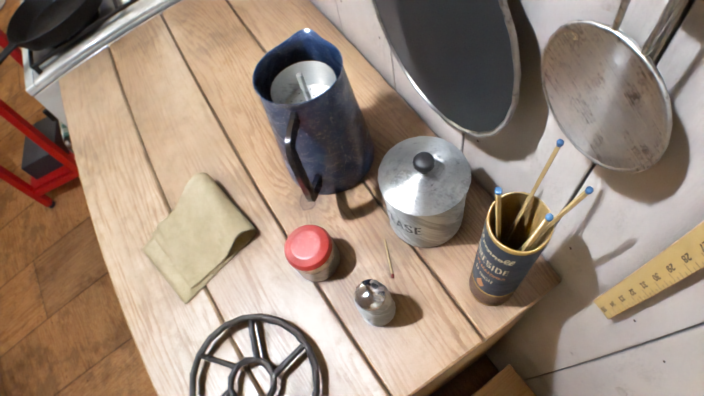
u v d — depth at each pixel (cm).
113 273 55.6
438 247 57.0
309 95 49.0
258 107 65.8
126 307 53.8
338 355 51.9
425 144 49.6
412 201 47.0
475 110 42.4
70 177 152.2
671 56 23.2
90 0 68.6
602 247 43.2
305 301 54.4
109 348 139.2
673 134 26.8
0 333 139.7
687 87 23.5
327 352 52.1
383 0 44.0
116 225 58.4
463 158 49.2
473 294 53.7
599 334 55.8
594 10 25.9
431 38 40.6
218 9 75.6
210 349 52.0
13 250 153.5
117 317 143.5
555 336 71.5
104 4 78.4
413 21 41.5
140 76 69.6
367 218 58.5
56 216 159.3
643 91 23.1
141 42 73.1
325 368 51.3
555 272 55.9
